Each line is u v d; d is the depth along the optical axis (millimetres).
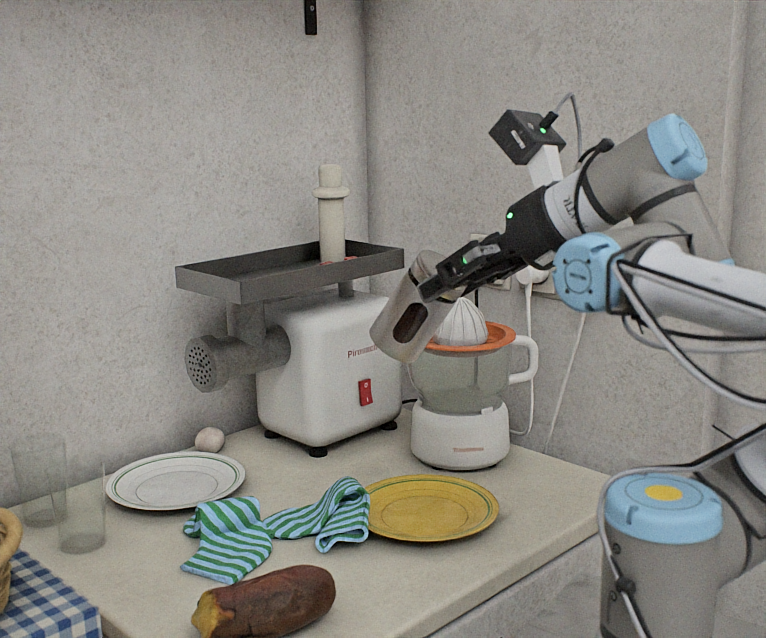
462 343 1320
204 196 1427
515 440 1526
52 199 1260
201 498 1270
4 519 891
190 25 1361
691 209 821
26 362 1273
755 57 1173
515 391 1506
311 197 1575
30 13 1198
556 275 772
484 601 1085
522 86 1384
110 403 1374
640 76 1246
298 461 1397
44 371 1294
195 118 1393
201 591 1051
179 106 1371
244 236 1492
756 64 1174
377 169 1634
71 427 1337
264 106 1476
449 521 1191
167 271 1404
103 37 1271
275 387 1426
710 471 812
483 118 1447
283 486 1314
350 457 1408
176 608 1019
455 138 1494
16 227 1232
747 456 779
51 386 1305
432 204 1557
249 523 1169
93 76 1271
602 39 1276
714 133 1189
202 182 1420
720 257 813
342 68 1574
